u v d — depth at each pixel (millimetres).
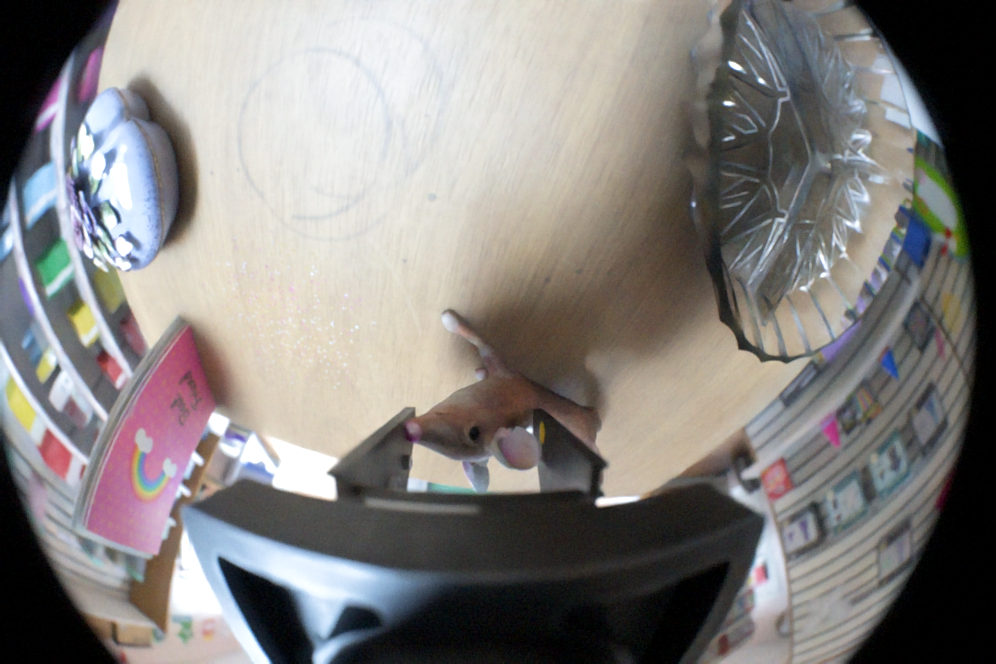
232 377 194
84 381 566
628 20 59
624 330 148
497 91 83
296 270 130
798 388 1028
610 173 99
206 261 125
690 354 158
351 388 187
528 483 280
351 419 214
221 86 68
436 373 173
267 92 75
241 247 120
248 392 205
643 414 198
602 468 63
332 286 136
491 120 90
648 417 201
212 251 121
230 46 56
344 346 162
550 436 101
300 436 245
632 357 160
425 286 135
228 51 57
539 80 79
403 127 91
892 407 458
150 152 60
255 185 101
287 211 110
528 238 119
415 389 184
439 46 72
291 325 154
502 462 109
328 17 59
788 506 990
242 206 107
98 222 54
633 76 74
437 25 66
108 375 673
